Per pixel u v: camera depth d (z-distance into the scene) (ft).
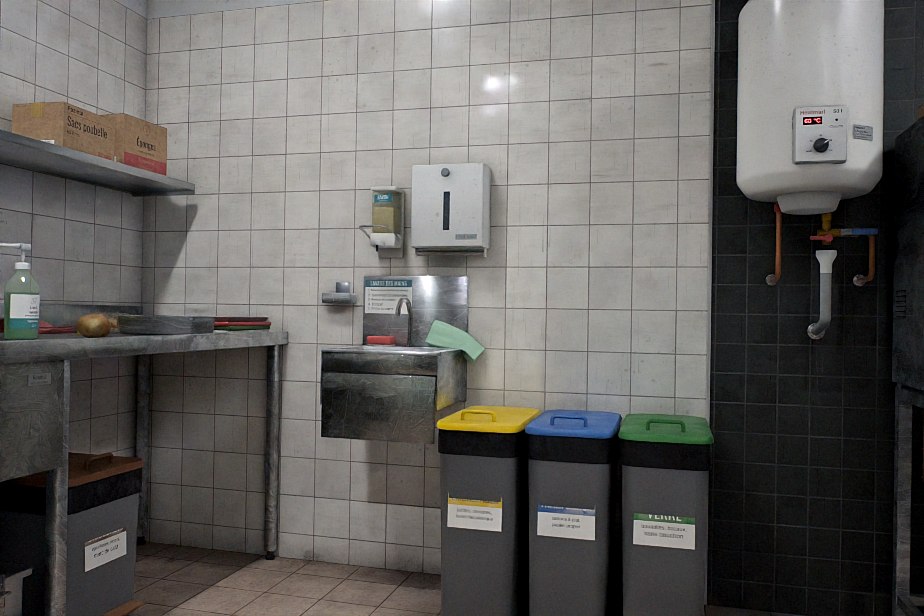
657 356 8.767
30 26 8.714
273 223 10.099
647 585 7.202
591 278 8.978
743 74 7.652
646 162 8.825
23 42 8.623
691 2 8.711
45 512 6.732
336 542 9.806
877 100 7.166
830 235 7.720
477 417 7.995
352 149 9.810
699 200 8.663
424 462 9.504
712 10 8.639
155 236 10.587
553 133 9.118
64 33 9.207
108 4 9.922
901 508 7.785
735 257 8.553
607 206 8.938
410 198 9.591
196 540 10.356
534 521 7.498
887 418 8.124
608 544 7.620
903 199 7.713
